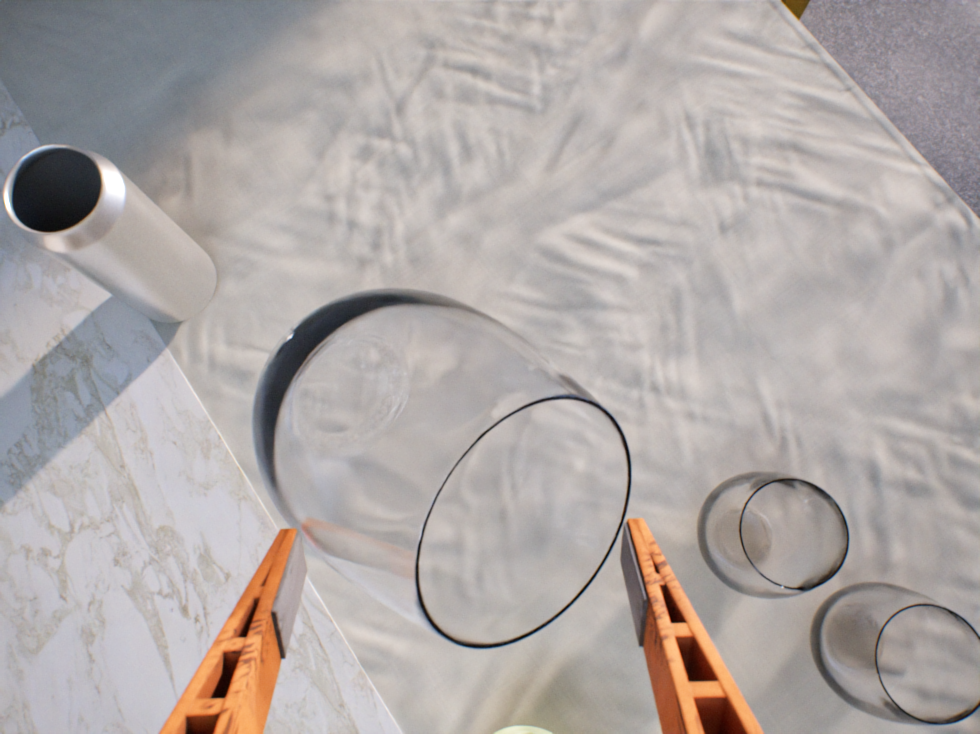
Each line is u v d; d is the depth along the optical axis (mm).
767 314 587
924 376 575
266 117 629
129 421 571
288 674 529
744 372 577
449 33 647
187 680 529
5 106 632
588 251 600
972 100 1449
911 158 617
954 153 1424
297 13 652
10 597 542
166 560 547
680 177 614
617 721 521
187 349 584
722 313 588
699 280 594
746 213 607
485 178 615
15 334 587
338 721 522
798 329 584
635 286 593
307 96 634
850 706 523
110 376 579
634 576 178
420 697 526
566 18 649
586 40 644
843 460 561
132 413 572
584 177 615
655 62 639
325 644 533
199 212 610
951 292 590
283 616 172
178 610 539
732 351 581
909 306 588
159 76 639
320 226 607
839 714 521
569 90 633
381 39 646
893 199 609
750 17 648
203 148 623
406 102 632
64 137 626
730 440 565
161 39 647
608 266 597
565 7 652
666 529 551
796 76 635
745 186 612
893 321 585
